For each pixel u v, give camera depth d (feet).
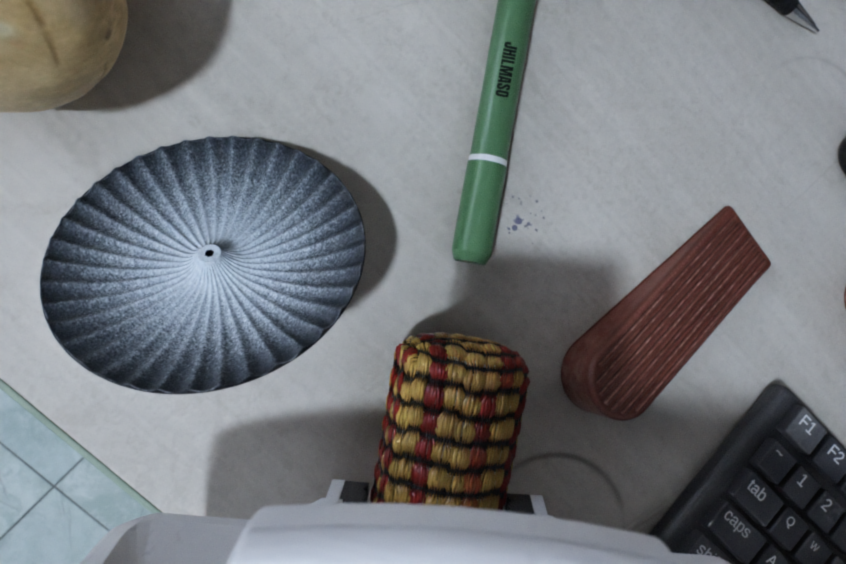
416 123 0.917
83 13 0.592
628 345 0.918
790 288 1.055
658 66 0.994
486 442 0.780
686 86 1.005
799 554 1.002
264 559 0.279
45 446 3.068
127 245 0.790
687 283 0.966
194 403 0.864
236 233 0.813
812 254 1.062
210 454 0.870
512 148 0.948
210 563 0.616
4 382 0.818
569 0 0.960
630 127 0.987
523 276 0.957
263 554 0.281
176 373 0.689
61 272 0.747
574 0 0.962
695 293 0.973
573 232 0.972
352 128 0.898
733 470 0.997
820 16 1.052
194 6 0.850
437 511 0.311
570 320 0.975
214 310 0.755
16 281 0.815
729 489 0.988
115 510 3.141
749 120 1.030
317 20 0.884
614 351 0.907
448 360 0.776
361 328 0.909
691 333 0.959
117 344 0.707
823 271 1.067
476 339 0.829
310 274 0.773
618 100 0.981
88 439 0.838
